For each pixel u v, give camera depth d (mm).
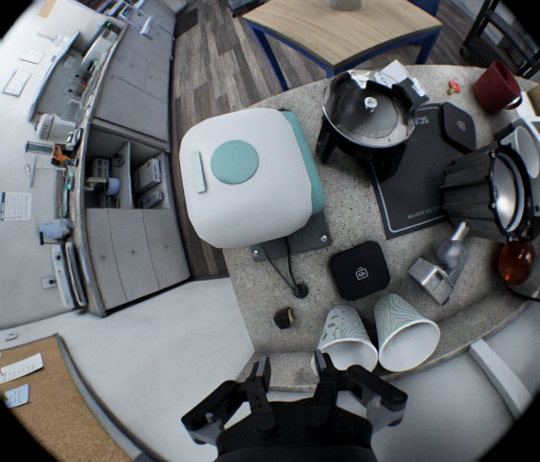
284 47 1165
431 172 206
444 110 172
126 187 1083
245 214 93
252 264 308
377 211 241
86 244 662
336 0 190
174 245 1348
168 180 1528
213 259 1417
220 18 1406
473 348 96
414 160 215
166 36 1464
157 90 1346
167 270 1209
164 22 1374
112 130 906
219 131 94
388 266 236
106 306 683
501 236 94
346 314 222
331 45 237
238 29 1315
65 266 674
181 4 1534
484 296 159
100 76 721
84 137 684
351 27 216
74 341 329
